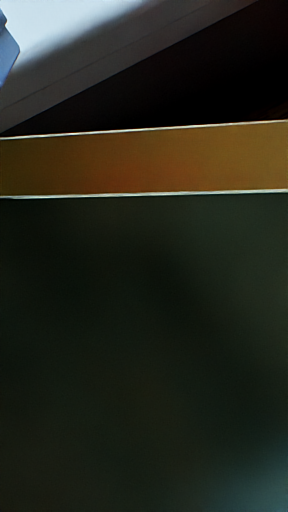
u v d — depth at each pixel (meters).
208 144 0.175
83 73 0.379
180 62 0.439
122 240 0.130
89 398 0.134
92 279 0.131
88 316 0.132
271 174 0.178
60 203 0.130
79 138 0.170
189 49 0.434
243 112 0.507
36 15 0.314
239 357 0.133
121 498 0.136
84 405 0.134
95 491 0.136
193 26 0.391
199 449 0.135
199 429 0.134
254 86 0.491
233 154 0.176
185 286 0.131
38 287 0.131
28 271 0.131
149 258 0.131
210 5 0.385
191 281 0.131
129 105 0.447
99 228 0.130
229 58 0.457
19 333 0.132
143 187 0.174
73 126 0.438
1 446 0.135
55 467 0.135
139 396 0.134
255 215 0.130
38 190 0.170
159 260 0.131
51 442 0.135
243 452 0.135
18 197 0.130
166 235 0.130
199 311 0.132
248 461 0.135
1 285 0.131
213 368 0.133
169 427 0.134
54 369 0.133
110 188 0.173
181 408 0.134
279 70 0.491
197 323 0.132
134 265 0.131
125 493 0.136
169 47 0.425
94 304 0.132
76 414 0.134
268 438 0.134
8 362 0.133
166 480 0.135
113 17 0.316
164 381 0.133
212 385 0.133
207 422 0.134
